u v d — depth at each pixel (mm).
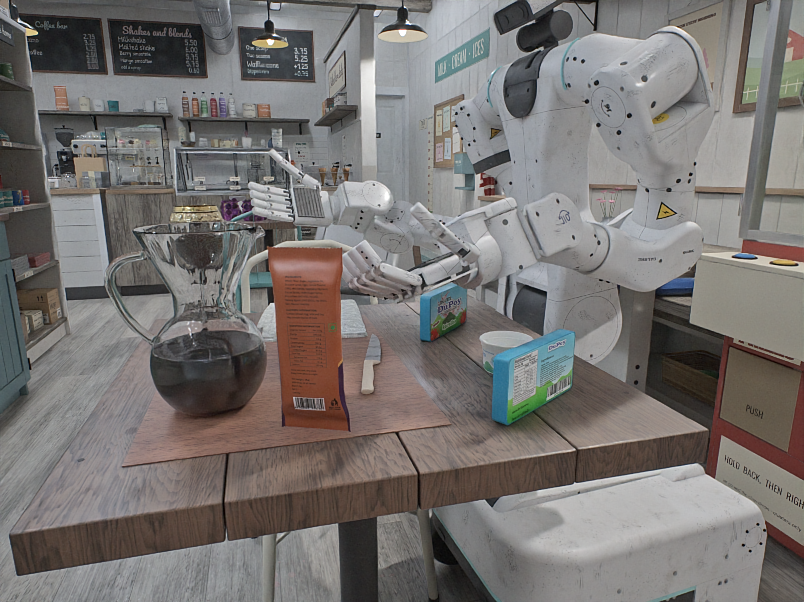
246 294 1404
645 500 1074
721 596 1069
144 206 4507
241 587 1361
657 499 1077
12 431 2203
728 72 2379
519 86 967
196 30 6356
